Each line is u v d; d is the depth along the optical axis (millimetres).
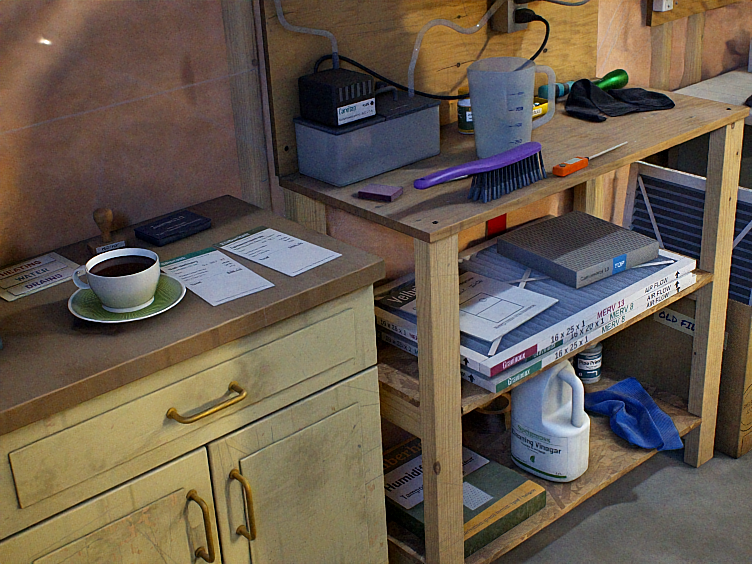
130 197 1836
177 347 1439
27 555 1400
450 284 1804
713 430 2568
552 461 2287
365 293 1665
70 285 1615
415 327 2076
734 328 2478
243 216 1833
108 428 1421
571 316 2085
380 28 2056
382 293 2225
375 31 2050
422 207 1829
